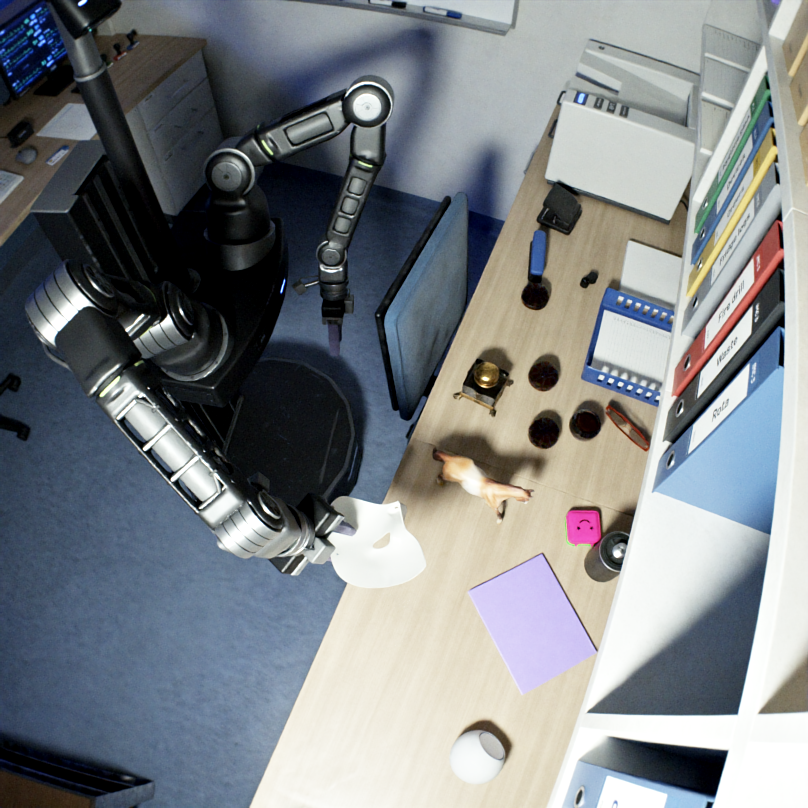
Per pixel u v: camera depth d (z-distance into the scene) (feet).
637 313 4.741
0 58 5.419
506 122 6.717
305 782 3.129
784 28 2.182
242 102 7.826
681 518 2.372
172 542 6.242
